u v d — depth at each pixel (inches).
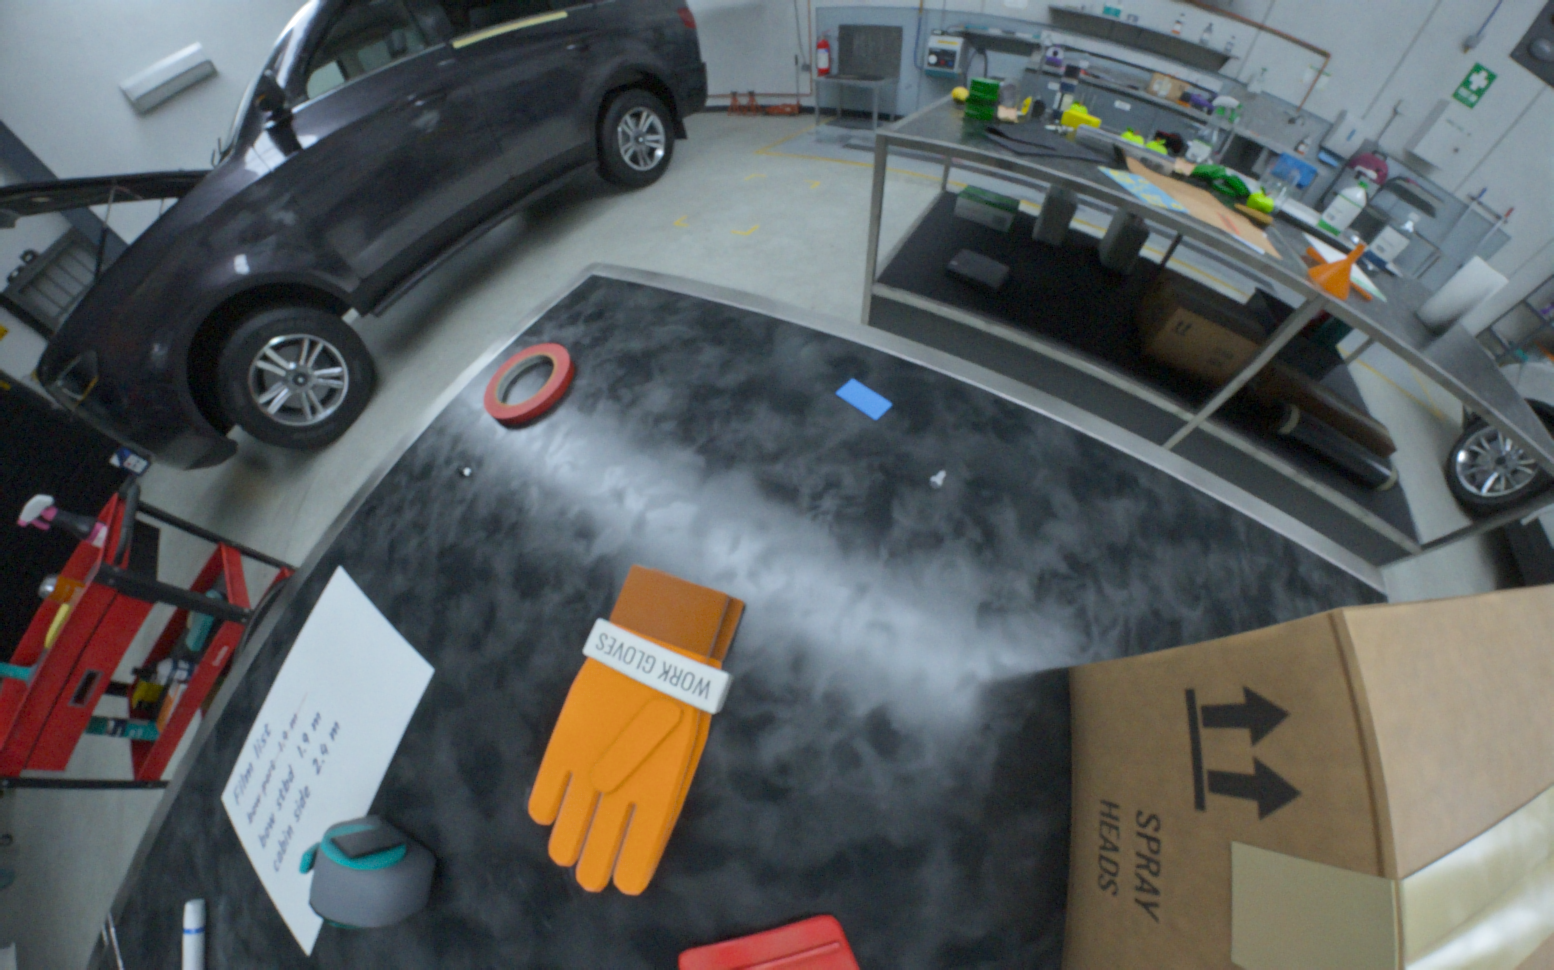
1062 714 8.04
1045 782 7.24
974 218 58.67
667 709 8.30
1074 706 7.90
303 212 39.02
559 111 70.91
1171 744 4.72
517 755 8.26
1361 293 18.94
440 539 11.84
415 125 47.72
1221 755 3.68
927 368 14.28
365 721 8.39
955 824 7.05
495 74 54.08
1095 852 5.46
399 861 5.56
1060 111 39.23
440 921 5.59
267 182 31.86
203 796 5.90
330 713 8.40
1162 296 37.62
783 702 8.97
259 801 6.36
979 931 5.58
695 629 9.40
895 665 9.24
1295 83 50.28
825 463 12.43
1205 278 73.28
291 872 5.38
